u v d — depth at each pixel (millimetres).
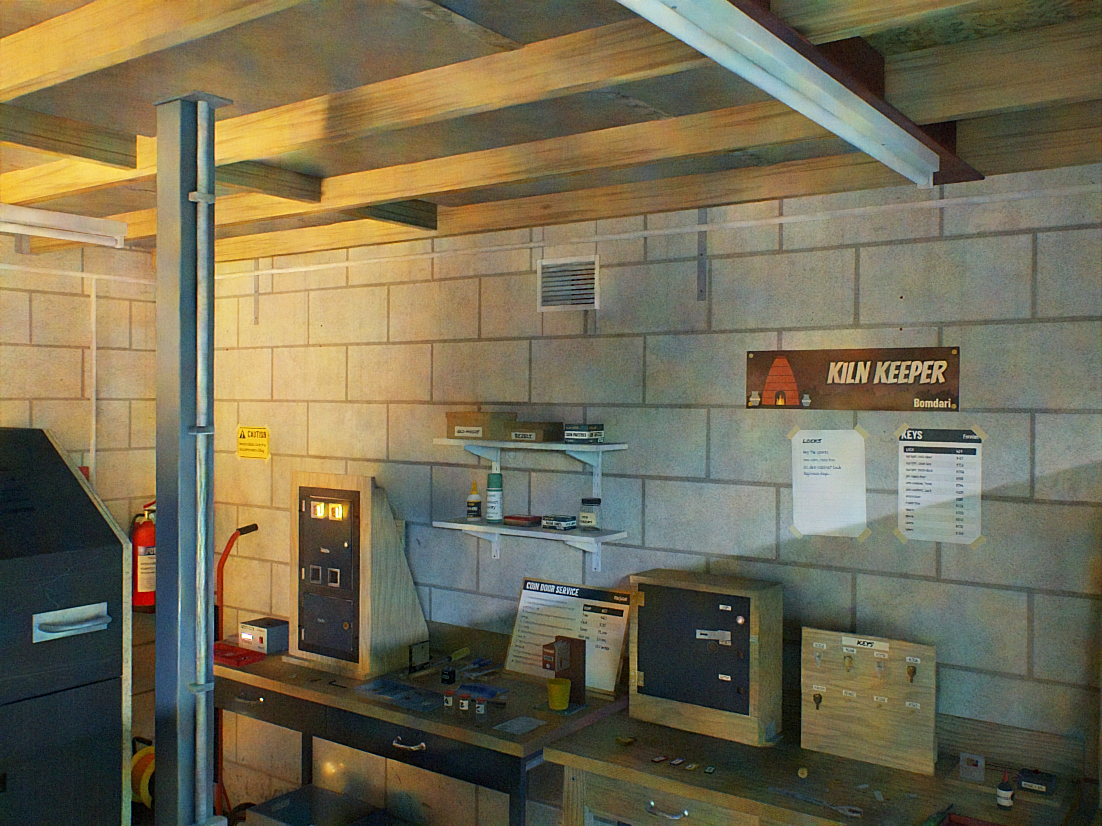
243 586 4347
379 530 3334
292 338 4155
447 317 3665
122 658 1944
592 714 2966
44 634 1818
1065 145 2448
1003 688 2577
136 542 4480
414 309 3759
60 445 2099
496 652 3514
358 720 3097
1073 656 2484
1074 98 1917
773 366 2930
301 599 3496
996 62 1988
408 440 3779
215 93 2232
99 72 2092
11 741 1774
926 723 2492
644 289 3184
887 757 2548
